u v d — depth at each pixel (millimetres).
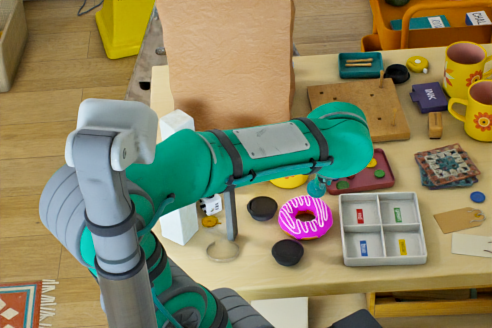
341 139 1253
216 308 1261
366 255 1768
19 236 3051
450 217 1833
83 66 3720
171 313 1158
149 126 922
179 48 1907
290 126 1221
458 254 1763
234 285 1734
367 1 3965
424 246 1751
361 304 2371
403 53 2235
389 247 1780
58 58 3768
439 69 2183
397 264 1747
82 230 1004
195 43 1891
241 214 1867
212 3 1827
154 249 1111
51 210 1032
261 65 1915
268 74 1932
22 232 3064
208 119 2034
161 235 1836
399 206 1859
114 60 3740
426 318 2329
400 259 1738
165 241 1823
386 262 1743
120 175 901
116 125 909
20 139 3409
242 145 1150
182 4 1836
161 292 1155
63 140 3394
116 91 3591
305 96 2133
